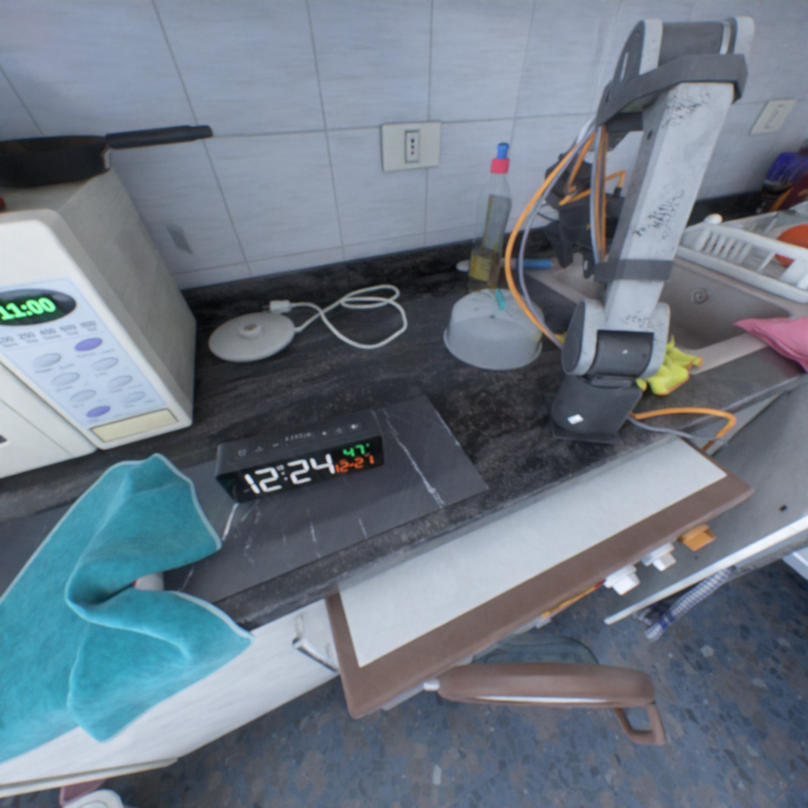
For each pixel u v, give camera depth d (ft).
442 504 1.295
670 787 2.685
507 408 1.671
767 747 2.836
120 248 1.384
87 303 1.078
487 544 1.354
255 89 1.696
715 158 3.221
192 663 0.988
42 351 1.117
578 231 2.067
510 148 2.393
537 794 2.666
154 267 1.729
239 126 1.763
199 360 1.976
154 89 1.566
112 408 1.343
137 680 0.958
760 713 2.986
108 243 1.289
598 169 1.221
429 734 2.913
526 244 2.932
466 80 2.022
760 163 3.516
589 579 1.268
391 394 1.751
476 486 1.349
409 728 2.941
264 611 1.057
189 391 1.666
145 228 1.784
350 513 1.272
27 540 1.211
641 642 3.363
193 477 1.393
